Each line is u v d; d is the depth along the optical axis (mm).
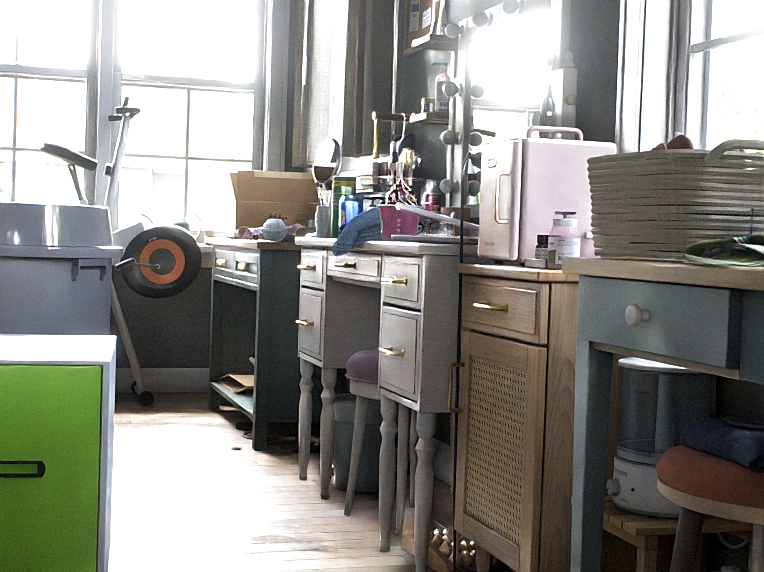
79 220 3133
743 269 1450
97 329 3207
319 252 3574
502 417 2447
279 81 5829
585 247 2525
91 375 2096
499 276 2432
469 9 3781
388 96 4345
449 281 2693
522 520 2324
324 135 5150
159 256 5411
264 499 3512
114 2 5604
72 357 2133
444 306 2692
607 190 1805
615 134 2815
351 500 3328
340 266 3207
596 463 1894
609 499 2250
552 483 2291
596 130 2945
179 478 3766
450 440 3659
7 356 2112
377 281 3010
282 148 5843
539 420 2279
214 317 5224
